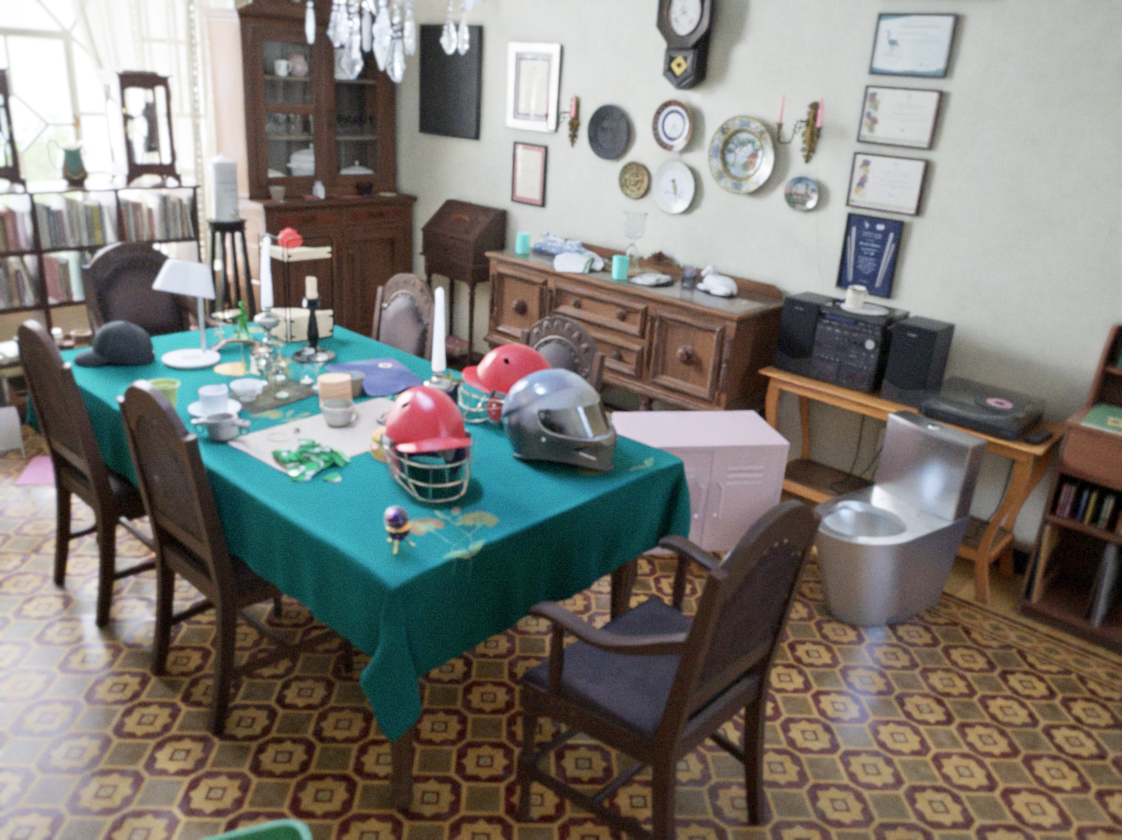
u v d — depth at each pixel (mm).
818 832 2359
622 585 2814
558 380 2520
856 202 3860
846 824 2392
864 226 3855
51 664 2782
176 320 4160
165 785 2358
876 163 3762
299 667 2851
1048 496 3255
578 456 2534
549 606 2074
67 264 4425
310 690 2751
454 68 5284
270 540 2268
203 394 2744
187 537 2476
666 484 2668
